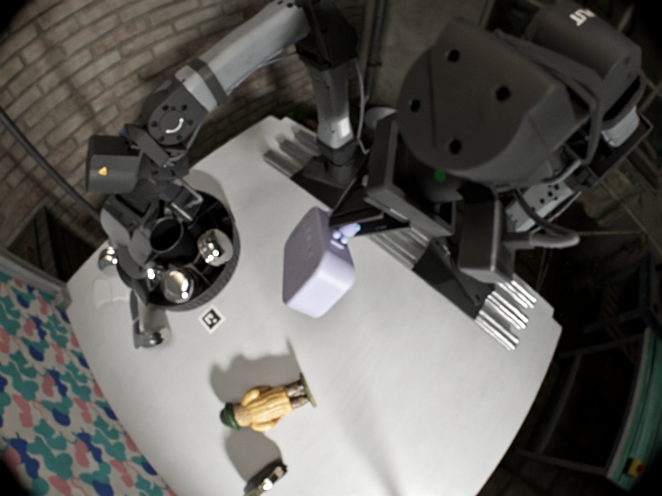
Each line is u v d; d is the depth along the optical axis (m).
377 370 0.492
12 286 0.327
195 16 0.788
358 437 0.428
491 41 0.068
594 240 1.306
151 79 0.865
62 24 0.399
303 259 0.271
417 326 0.534
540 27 0.085
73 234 0.928
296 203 0.669
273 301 0.552
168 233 0.558
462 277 0.537
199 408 0.438
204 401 0.446
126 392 0.431
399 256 0.582
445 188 0.174
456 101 0.086
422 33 1.326
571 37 0.073
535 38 0.092
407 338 0.522
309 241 0.285
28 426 0.174
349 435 0.430
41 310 0.395
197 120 0.277
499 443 0.405
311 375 0.485
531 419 1.068
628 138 0.164
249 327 0.524
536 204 0.317
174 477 0.358
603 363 1.173
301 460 0.403
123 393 0.429
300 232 0.322
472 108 0.081
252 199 0.672
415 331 0.529
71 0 0.361
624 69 0.063
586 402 1.062
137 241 0.480
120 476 0.268
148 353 0.479
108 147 0.223
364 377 0.485
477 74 0.076
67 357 0.389
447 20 1.146
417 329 0.531
